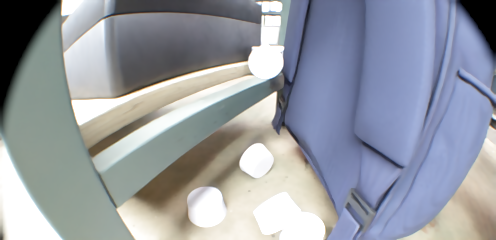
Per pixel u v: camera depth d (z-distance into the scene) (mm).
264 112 539
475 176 332
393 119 91
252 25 265
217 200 227
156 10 113
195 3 147
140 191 268
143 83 139
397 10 63
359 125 127
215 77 211
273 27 1285
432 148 99
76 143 62
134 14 97
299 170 323
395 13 65
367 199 131
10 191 212
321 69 193
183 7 137
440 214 234
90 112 103
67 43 110
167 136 122
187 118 136
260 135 421
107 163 86
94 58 105
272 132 435
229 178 301
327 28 166
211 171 314
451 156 90
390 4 65
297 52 233
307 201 266
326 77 185
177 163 330
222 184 290
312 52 209
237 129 443
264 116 513
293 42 227
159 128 119
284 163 338
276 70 249
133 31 105
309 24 204
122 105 115
